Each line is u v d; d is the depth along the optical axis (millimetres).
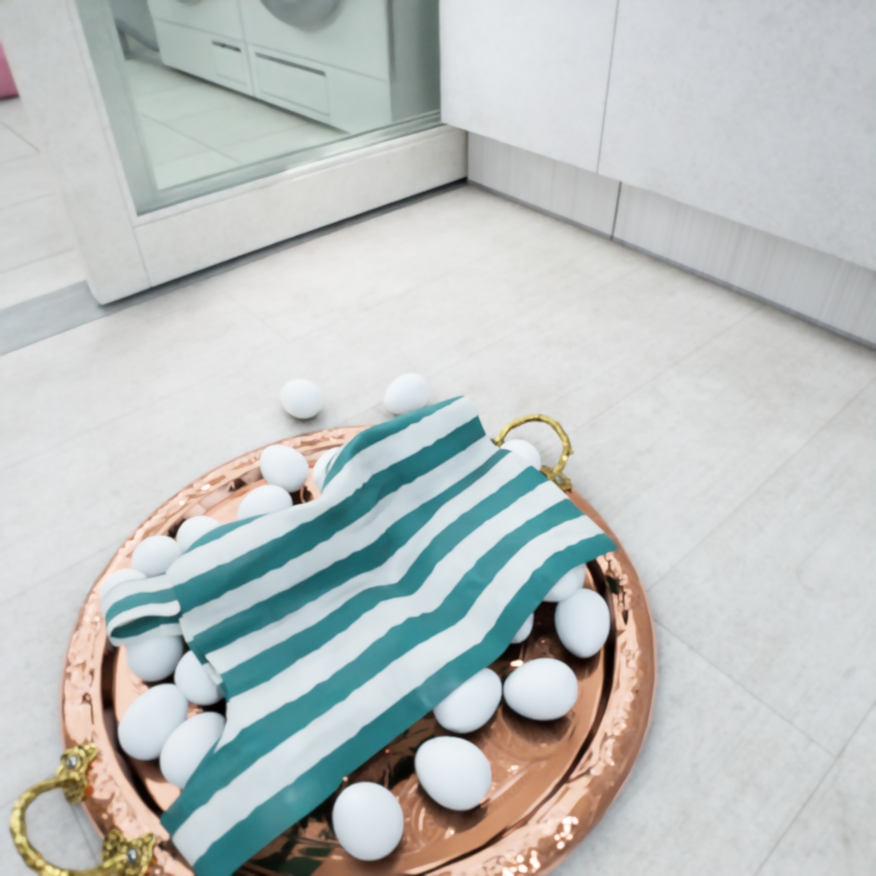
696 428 784
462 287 1039
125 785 477
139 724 482
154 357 912
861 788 480
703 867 445
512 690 512
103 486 728
